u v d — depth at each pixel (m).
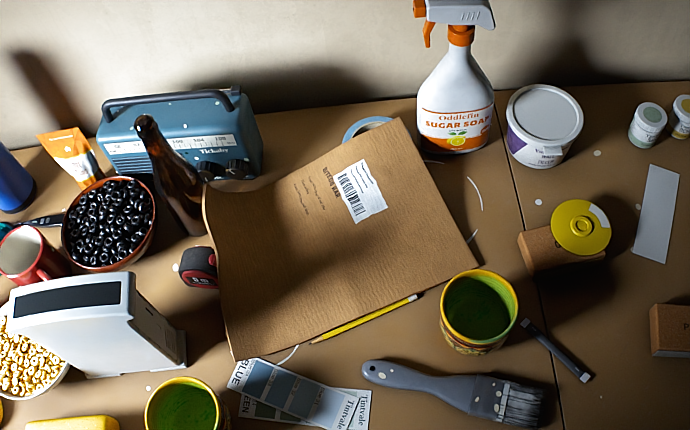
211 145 0.786
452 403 0.675
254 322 0.741
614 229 0.780
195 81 0.891
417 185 0.808
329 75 0.903
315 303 0.760
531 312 0.734
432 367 0.712
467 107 0.770
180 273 0.751
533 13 0.808
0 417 0.703
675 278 0.736
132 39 0.802
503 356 0.710
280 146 0.897
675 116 0.820
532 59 0.892
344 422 0.686
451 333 0.654
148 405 0.627
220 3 0.763
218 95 0.744
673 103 0.881
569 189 0.818
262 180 0.869
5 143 0.971
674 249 0.756
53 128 0.951
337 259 0.784
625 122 0.869
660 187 0.805
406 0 0.782
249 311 0.745
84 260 0.784
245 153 0.805
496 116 0.892
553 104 0.808
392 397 0.698
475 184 0.835
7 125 0.930
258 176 0.873
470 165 0.851
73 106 0.910
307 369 0.724
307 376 0.719
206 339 0.754
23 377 0.684
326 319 0.748
